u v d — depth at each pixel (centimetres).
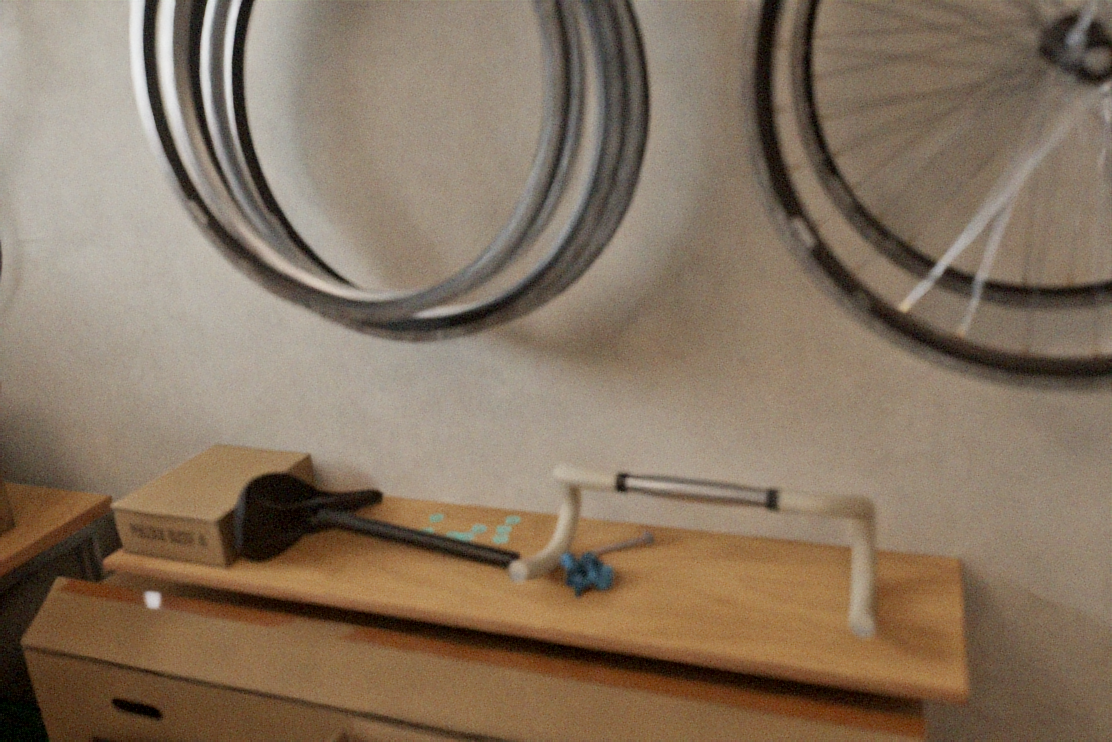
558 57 99.6
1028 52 99.0
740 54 95.5
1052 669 131.9
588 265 127.1
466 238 141.1
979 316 119.9
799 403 131.8
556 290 129.9
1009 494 126.0
